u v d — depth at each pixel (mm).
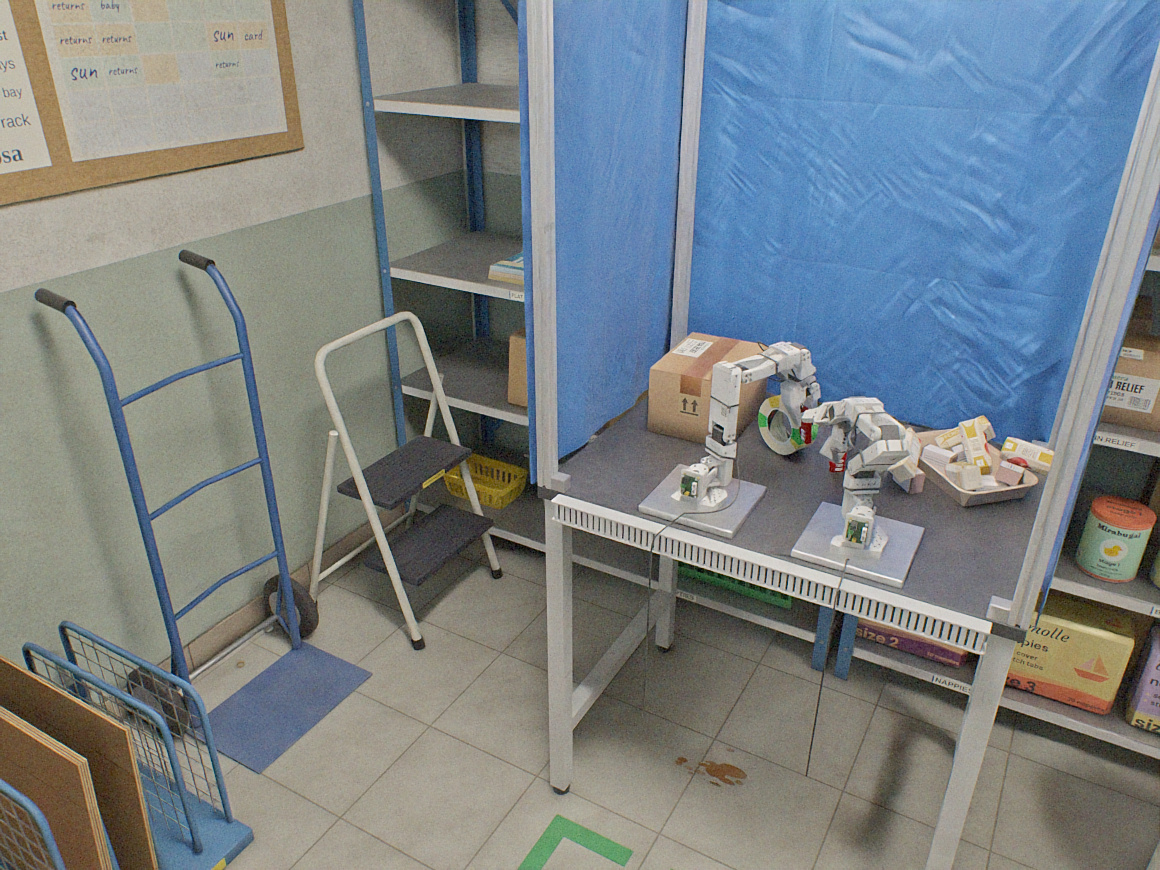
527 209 1516
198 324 2267
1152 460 2339
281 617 2564
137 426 2183
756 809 2093
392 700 2405
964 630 1380
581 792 2134
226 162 2230
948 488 1710
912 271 1868
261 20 2208
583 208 1674
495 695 2423
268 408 2537
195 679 2474
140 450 2206
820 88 1807
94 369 2050
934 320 1889
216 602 2537
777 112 1873
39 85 1795
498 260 2780
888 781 2168
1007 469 1672
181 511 2357
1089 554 2061
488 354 3128
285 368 2558
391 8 2593
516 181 2971
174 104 2058
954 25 1654
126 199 2024
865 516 1472
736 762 2218
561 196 1606
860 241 1896
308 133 2434
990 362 1862
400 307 2934
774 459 1845
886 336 1946
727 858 1976
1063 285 1735
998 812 2088
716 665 2532
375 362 2890
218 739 2270
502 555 3012
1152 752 2120
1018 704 2245
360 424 2896
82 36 1845
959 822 1580
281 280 2469
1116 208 1608
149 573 2314
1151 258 1721
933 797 2126
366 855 1979
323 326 2650
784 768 2202
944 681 2324
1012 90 1649
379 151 2685
